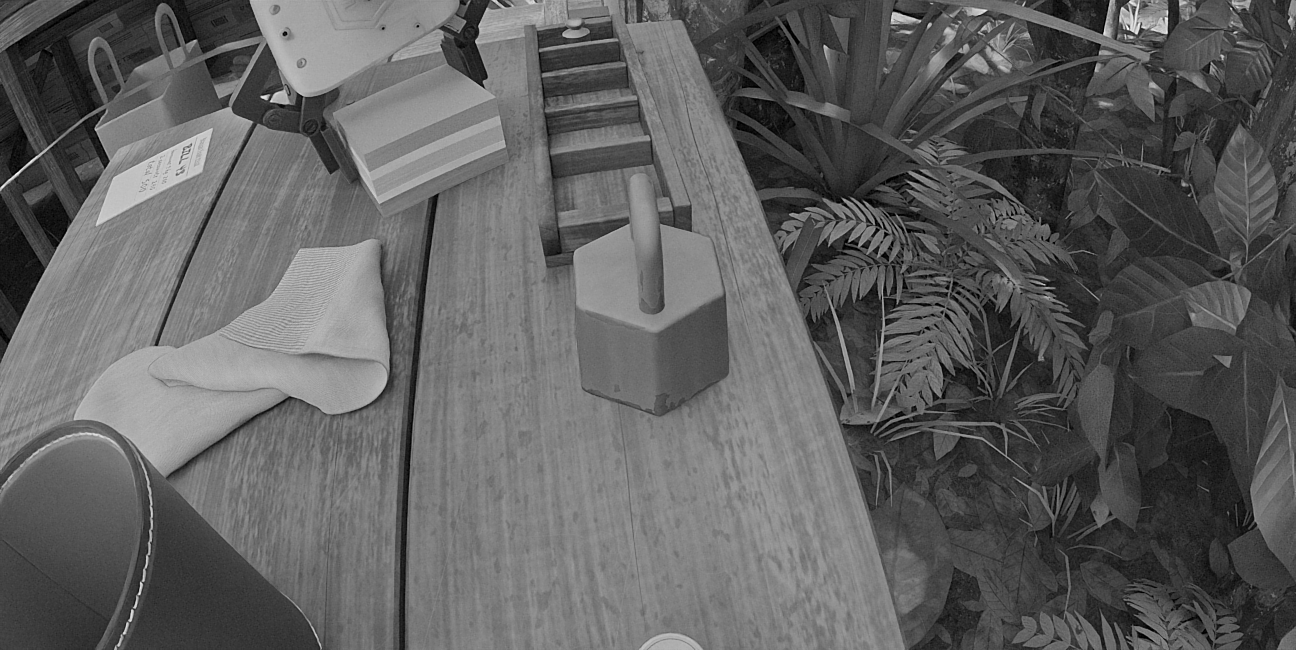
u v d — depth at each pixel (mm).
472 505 264
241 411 281
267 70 308
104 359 321
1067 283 1411
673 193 323
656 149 345
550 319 316
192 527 161
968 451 1176
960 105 1318
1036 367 1280
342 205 377
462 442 280
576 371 298
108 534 187
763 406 285
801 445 273
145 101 961
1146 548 1040
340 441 282
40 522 161
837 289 1273
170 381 297
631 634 233
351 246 349
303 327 304
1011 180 1464
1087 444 897
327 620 237
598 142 354
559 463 273
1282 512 453
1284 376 472
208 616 155
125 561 198
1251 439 469
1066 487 1125
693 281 260
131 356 317
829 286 1288
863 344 1320
